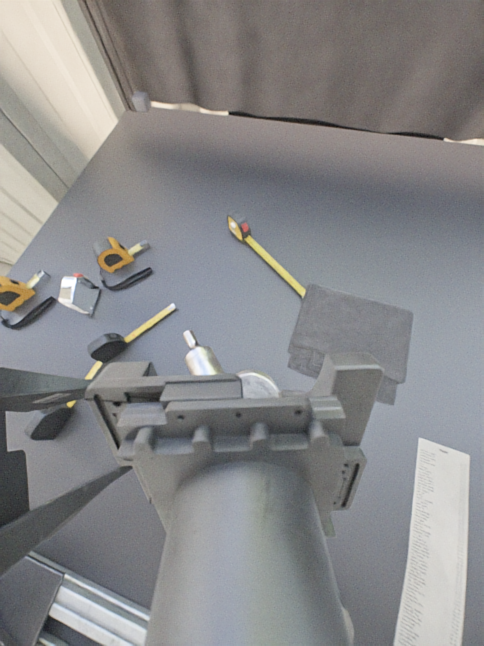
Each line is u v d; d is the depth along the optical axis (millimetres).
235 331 471
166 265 537
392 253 510
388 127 630
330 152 630
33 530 115
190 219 580
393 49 510
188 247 551
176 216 586
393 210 549
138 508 377
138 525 369
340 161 616
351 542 345
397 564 334
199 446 79
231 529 67
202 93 691
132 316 497
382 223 539
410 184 573
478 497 354
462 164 585
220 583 58
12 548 107
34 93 621
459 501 353
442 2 441
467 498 354
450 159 593
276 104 668
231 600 55
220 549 64
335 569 336
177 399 83
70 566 357
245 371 223
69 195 637
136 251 556
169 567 68
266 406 78
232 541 65
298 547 67
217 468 83
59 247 576
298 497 79
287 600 56
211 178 625
